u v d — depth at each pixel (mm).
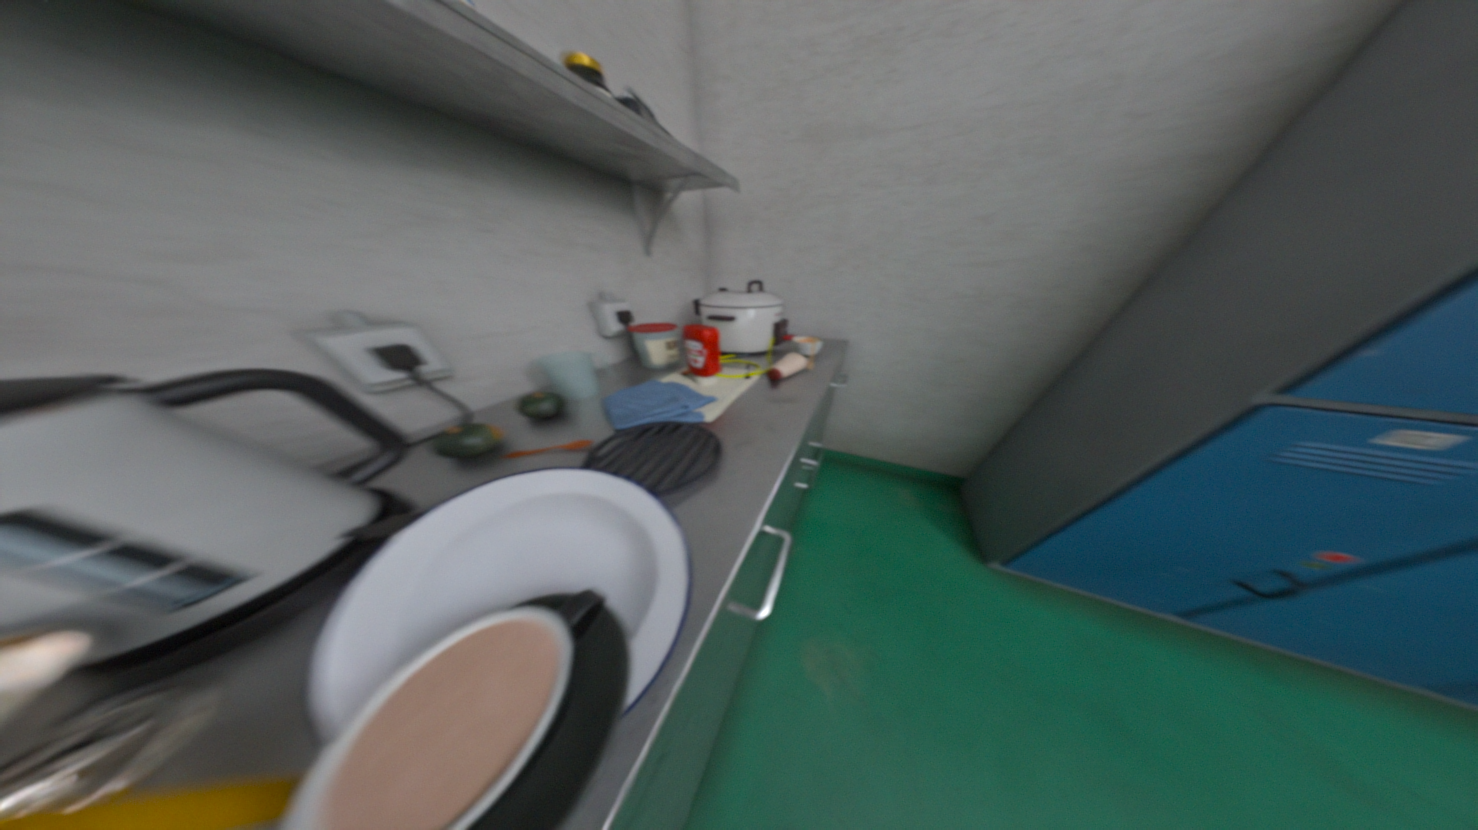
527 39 440
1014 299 797
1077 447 732
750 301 728
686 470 332
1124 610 821
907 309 913
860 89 662
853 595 858
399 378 386
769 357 819
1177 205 601
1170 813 513
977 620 797
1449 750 582
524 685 127
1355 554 510
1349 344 377
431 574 180
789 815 511
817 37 638
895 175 730
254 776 139
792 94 708
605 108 355
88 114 223
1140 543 654
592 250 632
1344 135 434
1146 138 565
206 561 174
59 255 227
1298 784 543
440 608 180
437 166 393
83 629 152
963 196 709
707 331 522
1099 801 525
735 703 643
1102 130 578
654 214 763
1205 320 539
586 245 617
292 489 212
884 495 1241
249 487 192
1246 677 686
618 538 224
